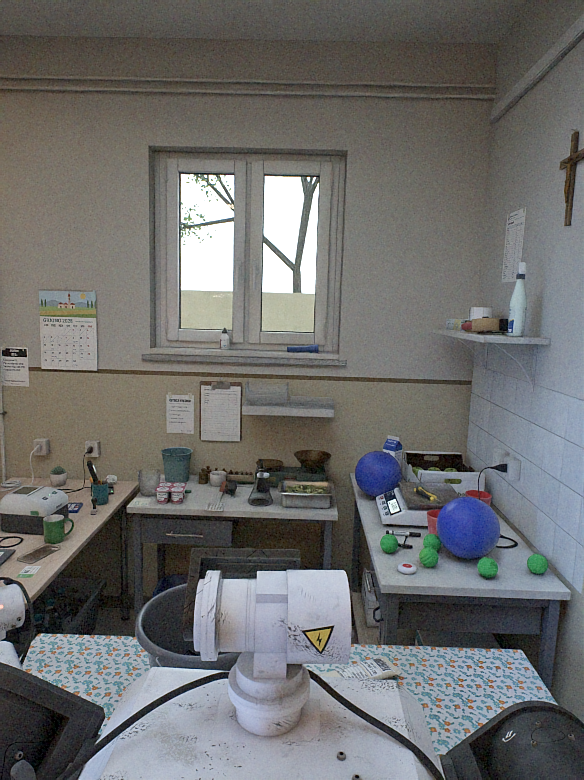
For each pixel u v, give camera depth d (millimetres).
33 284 2881
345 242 2806
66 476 2885
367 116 2715
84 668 1498
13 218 2834
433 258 2806
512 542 2104
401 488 2378
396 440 2771
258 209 2865
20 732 409
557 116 1991
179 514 2497
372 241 2802
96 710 439
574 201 1844
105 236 2835
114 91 2731
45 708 426
